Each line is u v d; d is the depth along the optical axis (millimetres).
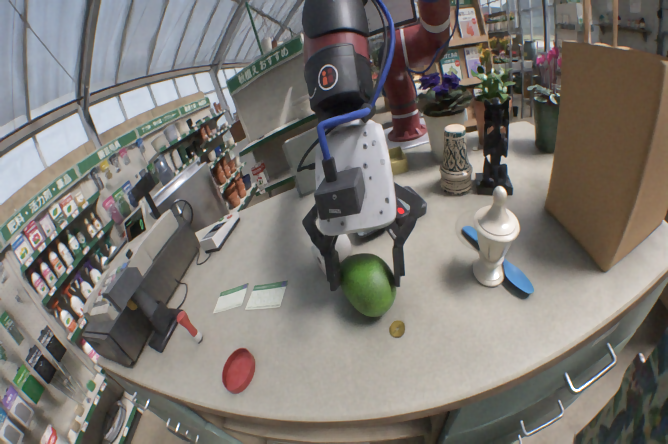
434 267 307
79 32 782
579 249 196
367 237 416
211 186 1272
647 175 77
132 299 357
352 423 214
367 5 691
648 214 99
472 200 373
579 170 181
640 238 118
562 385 215
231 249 604
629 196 100
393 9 663
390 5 659
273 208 693
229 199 3318
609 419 176
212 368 315
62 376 744
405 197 238
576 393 158
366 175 230
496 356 185
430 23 512
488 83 400
